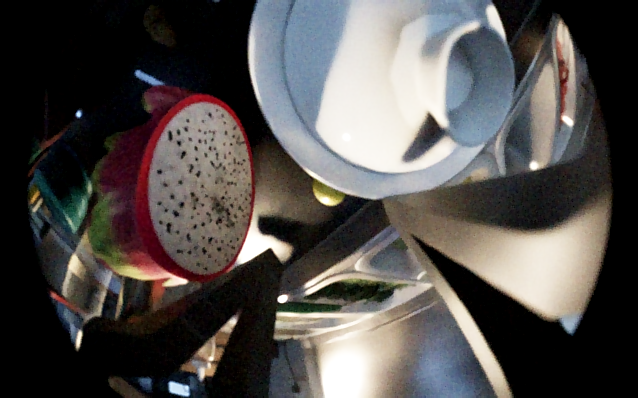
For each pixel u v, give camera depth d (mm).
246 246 188
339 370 388
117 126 81
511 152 260
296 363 557
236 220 99
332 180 62
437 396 155
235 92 96
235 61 84
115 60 50
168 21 51
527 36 51
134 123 86
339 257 172
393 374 277
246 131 113
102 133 77
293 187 147
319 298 311
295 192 150
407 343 310
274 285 60
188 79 82
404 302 376
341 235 184
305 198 156
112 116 74
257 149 122
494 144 104
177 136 53
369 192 68
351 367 370
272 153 126
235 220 98
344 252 170
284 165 133
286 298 216
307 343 586
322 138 56
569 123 107
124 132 58
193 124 61
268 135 117
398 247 244
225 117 84
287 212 163
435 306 314
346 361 394
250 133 114
